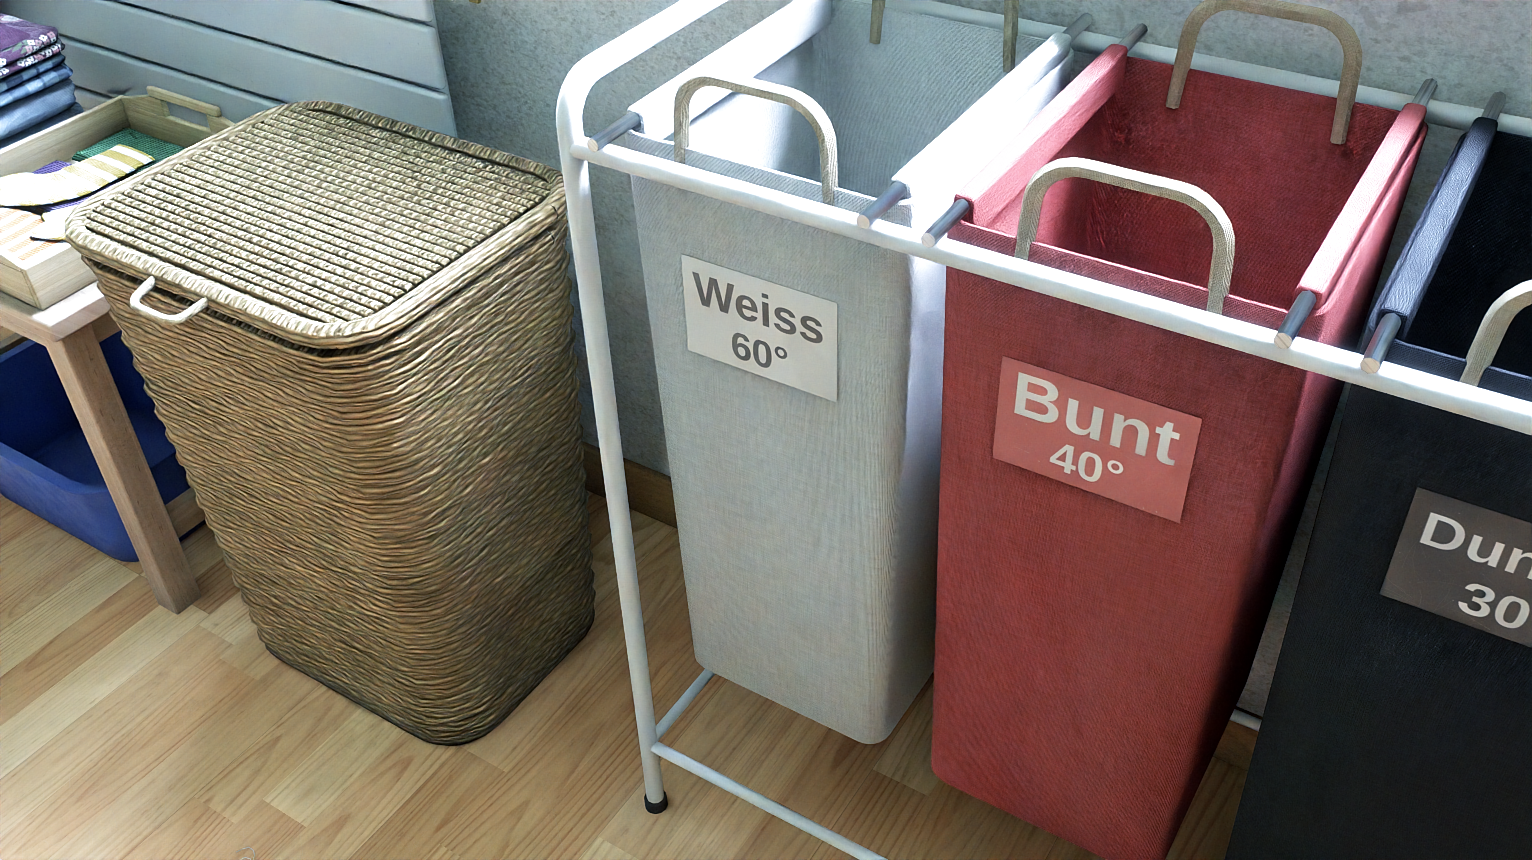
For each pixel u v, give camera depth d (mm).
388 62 1454
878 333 922
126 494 1532
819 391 982
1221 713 1101
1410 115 898
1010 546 968
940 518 1000
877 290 900
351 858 1378
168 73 1696
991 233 824
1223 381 793
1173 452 840
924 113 1136
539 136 1504
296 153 1352
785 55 1111
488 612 1403
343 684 1519
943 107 1123
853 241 887
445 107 1448
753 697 1524
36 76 1613
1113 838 1093
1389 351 726
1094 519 909
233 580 1538
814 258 915
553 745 1481
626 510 1153
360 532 1274
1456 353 996
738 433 1063
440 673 1398
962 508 973
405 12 1397
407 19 1421
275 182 1304
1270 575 1050
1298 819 964
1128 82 1024
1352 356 711
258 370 1192
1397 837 922
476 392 1257
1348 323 885
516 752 1475
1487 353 694
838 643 1148
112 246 1214
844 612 1119
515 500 1371
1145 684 972
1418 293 737
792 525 1092
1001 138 949
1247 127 992
